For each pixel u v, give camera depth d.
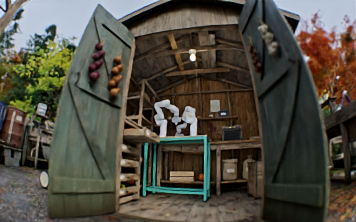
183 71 3.149
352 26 4.282
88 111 1.195
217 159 2.509
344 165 1.184
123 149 1.748
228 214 1.257
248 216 1.108
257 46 1.187
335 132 1.941
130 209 1.436
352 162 1.172
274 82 0.956
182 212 1.423
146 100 2.709
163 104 2.546
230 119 3.130
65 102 1.017
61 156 0.927
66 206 0.857
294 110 0.767
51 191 0.795
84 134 1.127
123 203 1.661
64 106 1.007
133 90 3.228
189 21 1.765
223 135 2.734
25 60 13.129
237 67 2.857
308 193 0.541
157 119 2.642
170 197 2.253
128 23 2.016
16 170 2.086
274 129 0.979
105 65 1.398
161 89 3.777
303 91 0.686
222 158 3.025
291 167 0.746
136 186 1.952
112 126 1.404
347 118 1.194
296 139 0.736
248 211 1.256
